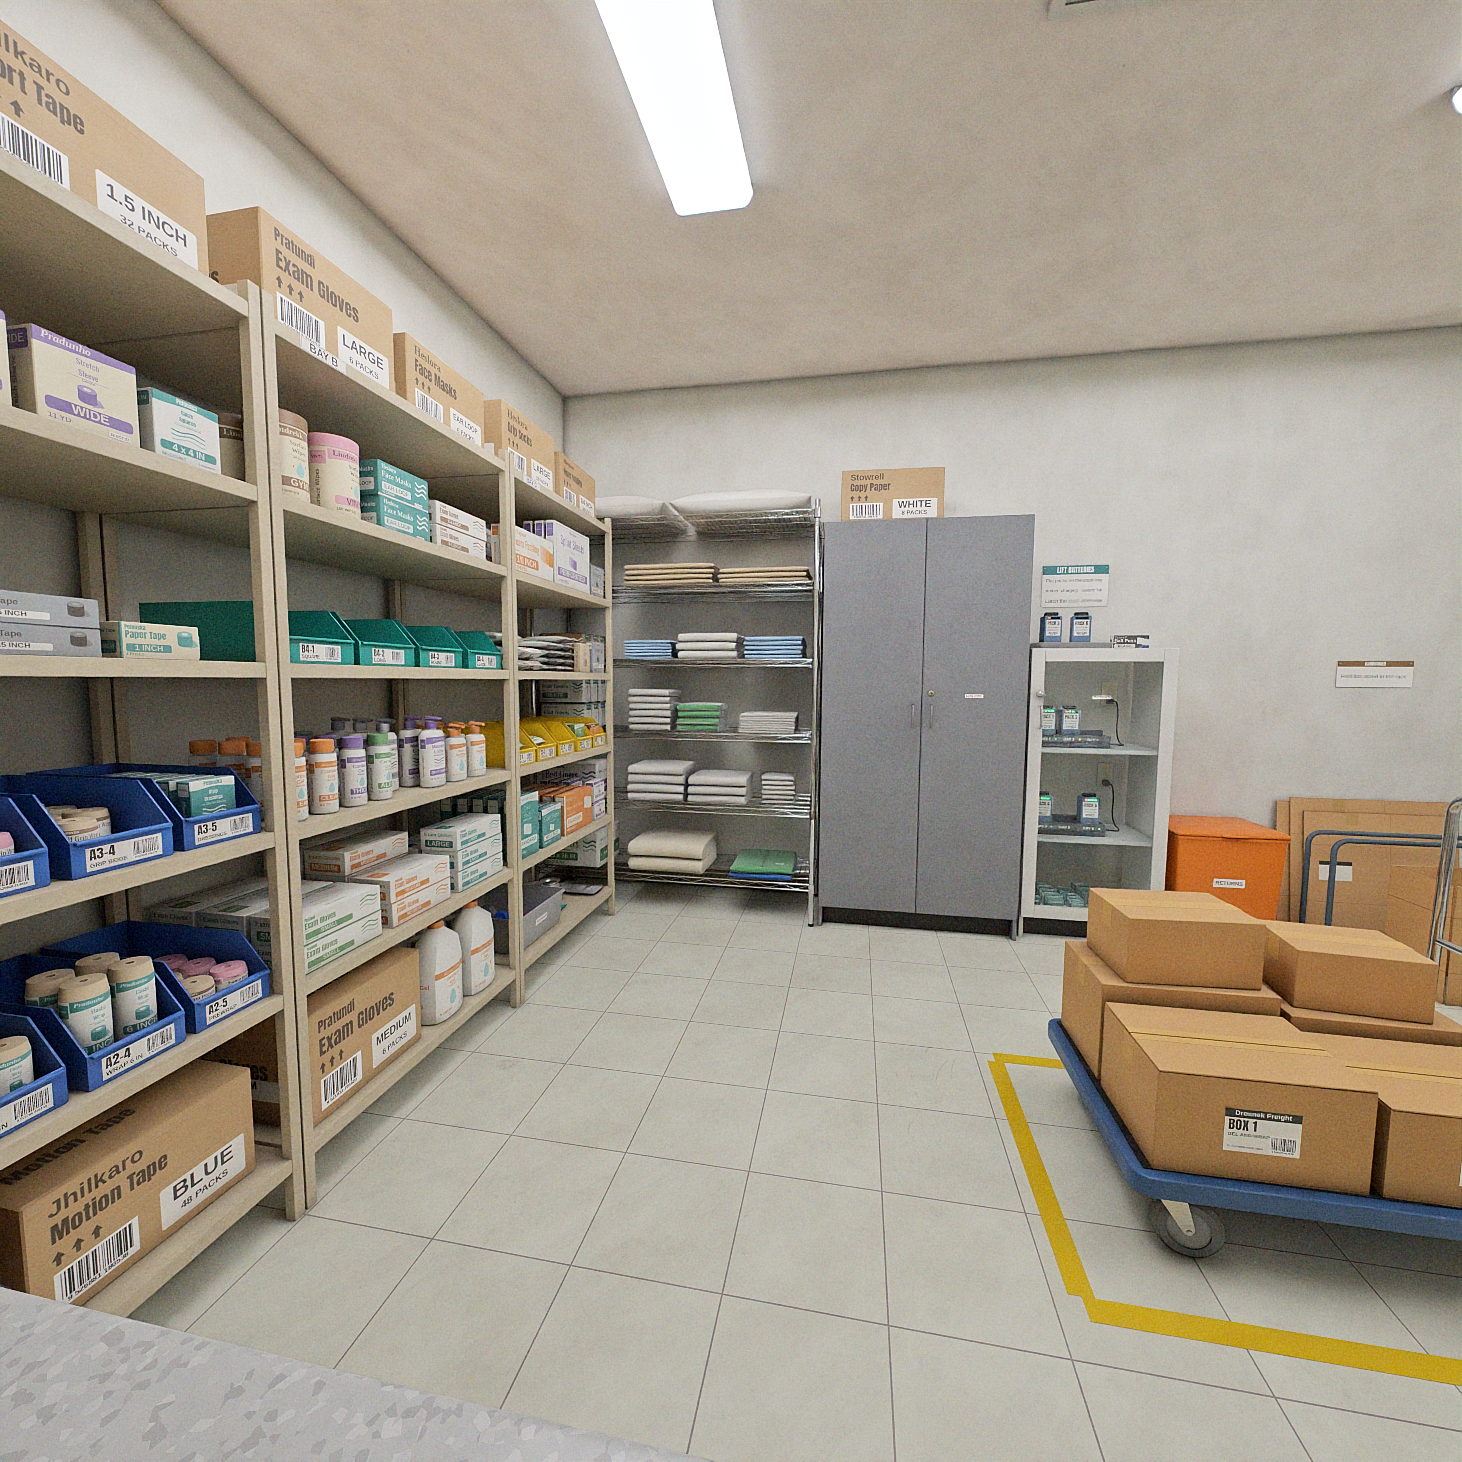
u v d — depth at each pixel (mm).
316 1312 1147
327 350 1438
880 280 2448
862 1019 2159
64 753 1315
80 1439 208
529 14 1473
